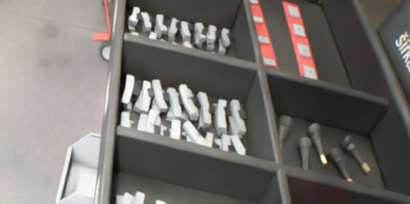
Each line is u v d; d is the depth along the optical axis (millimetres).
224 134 490
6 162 1502
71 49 1860
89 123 1629
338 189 412
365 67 546
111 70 483
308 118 530
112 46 541
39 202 1421
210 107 510
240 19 586
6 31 1899
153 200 452
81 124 1623
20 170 1487
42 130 1594
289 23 653
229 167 426
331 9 652
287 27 649
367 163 502
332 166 495
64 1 2054
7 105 1652
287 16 663
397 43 499
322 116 522
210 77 523
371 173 494
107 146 417
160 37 607
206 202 455
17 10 1990
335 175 488
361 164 492
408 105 465
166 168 448
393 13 517
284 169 416
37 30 1917
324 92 497
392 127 477
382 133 495
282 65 595
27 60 1802
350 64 583
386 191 409
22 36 1887
